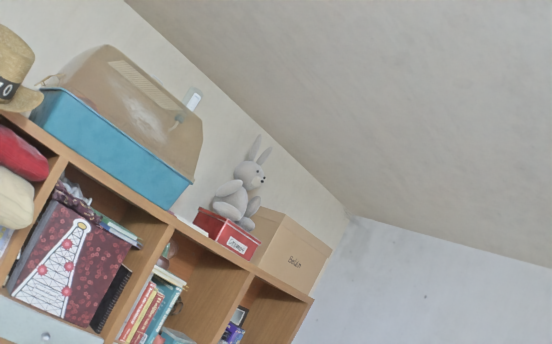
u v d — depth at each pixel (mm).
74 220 1068
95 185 1331
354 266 2081
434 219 1685
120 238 1238
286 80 1272
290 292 1614
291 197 1927
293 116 1490
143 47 1368
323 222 2101
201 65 1478
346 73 1070
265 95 1447
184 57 1475
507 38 661
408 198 1629
